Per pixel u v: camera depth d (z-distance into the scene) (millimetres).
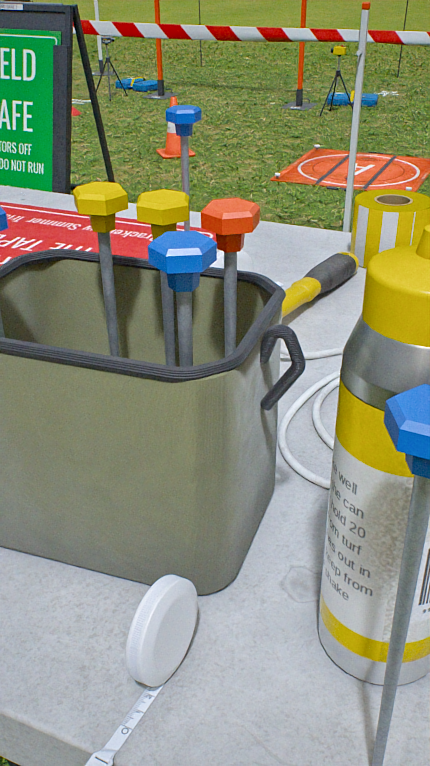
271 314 406
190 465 376
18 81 2512
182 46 8885
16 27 2469
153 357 505
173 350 454
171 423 365
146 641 350
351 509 331
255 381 401
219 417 365
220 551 411
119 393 367
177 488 386
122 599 427
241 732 355
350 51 8367
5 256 888
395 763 341
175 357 499
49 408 388
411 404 235
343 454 326
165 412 363
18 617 416
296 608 420
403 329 283
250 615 416
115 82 6376
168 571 420
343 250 913
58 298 505
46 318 510
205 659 391
